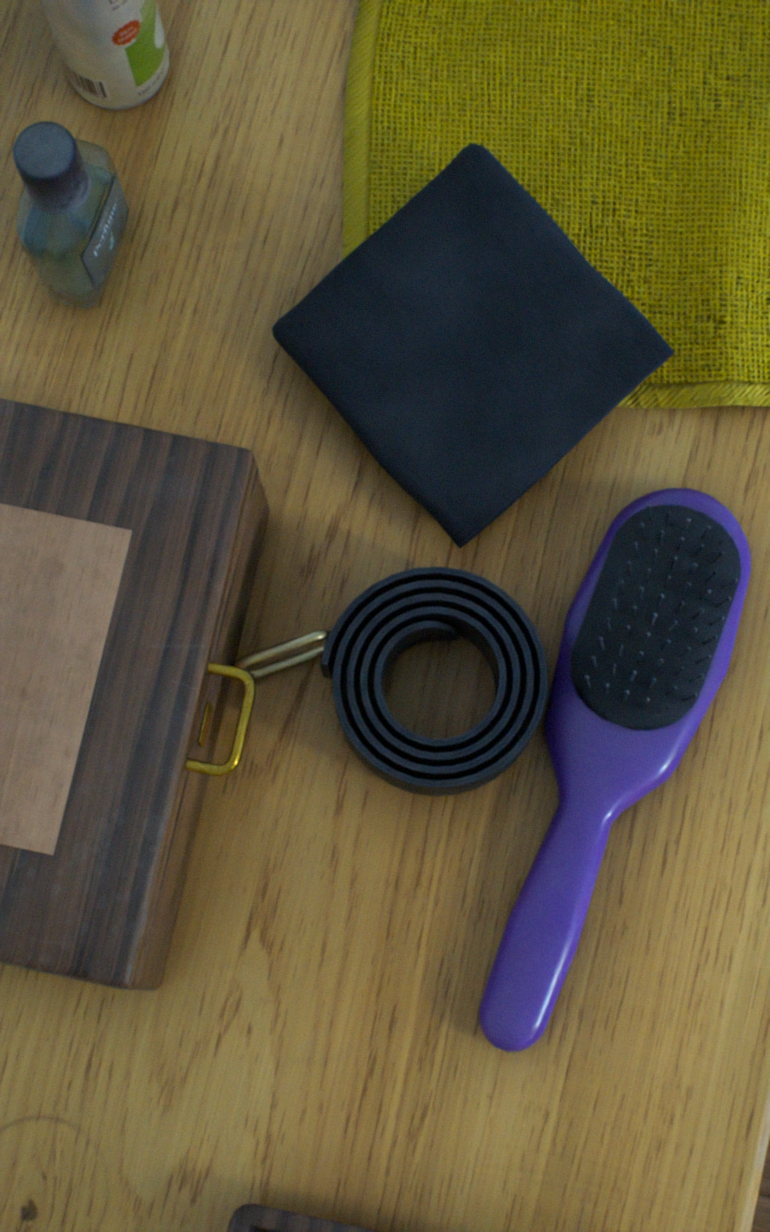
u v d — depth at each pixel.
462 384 0.759
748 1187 0.723
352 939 0.743
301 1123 0.729
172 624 0.685
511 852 0.749
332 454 0.782
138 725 0.677
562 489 0.778
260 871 0.748
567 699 0.746
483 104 0.812
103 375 0.789
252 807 0.753
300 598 0.770
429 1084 0.731
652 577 0.749
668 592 0.747
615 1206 0.722
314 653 0.761
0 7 0.823
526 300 0.760
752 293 0.790
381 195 0.803
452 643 0.766
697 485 0.778
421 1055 0.734
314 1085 0.732
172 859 0.698
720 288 0.788
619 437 0.783
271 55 0.818
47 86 0.816
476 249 0.765
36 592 0.687
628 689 0.740
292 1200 0.723
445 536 0.775
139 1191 0.724
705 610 0.745
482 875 0.747
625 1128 0.728
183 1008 0.738
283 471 0.781
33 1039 0.736
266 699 0.762
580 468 0.780
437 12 0.820
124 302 0.796
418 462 0.757
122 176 0.807
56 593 0.687
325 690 0.762
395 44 0.817
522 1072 0.732
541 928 0.725
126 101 0.804
